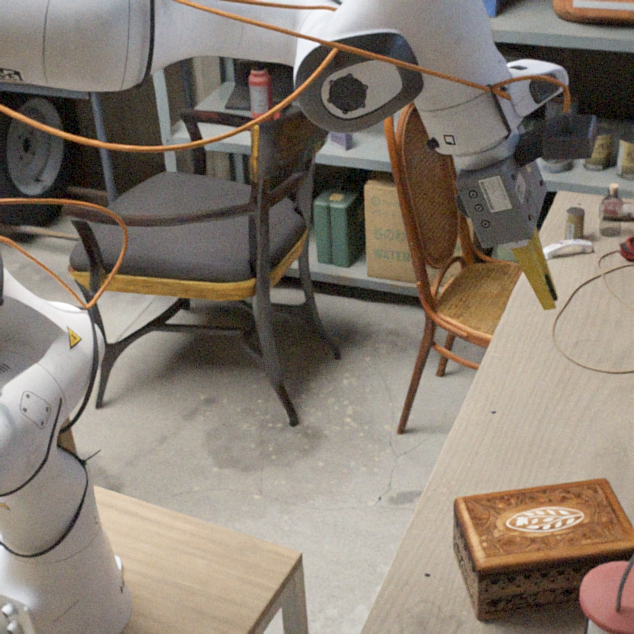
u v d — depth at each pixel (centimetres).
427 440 288.5
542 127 101.8
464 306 269.2
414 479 276.3
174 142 336.1
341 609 242.7
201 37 105.5
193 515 269.9
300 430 294.6
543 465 158.7
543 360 179.7
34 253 382.2
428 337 269.9
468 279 282.1
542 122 313.5
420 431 291.6
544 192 108.6
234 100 350.8
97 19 94.4
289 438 292.2
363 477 277.9
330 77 95.6
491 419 168.0
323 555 256.4
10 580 126.7
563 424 166.1
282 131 242.4
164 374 319.1
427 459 282.3
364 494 272.8
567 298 194.5
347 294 349.4
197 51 106.3
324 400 304.9
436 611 137.5
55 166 390.3
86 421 302.9
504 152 101.2
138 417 303.1
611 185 207.1
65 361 116.1
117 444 294.0
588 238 211.4
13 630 128.5
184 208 291.2
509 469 158.4
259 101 331.2
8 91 357.5
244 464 284.5
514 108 99.2
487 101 97.5
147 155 402.0
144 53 98.3
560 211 220.8
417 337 327.6
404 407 285.2
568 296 195.0
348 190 339.7
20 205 372.1
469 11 94.4
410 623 136.1
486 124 98.3
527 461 159.6
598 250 207.5
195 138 313.5
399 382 309.8
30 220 380.4
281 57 108.2
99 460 288.9
